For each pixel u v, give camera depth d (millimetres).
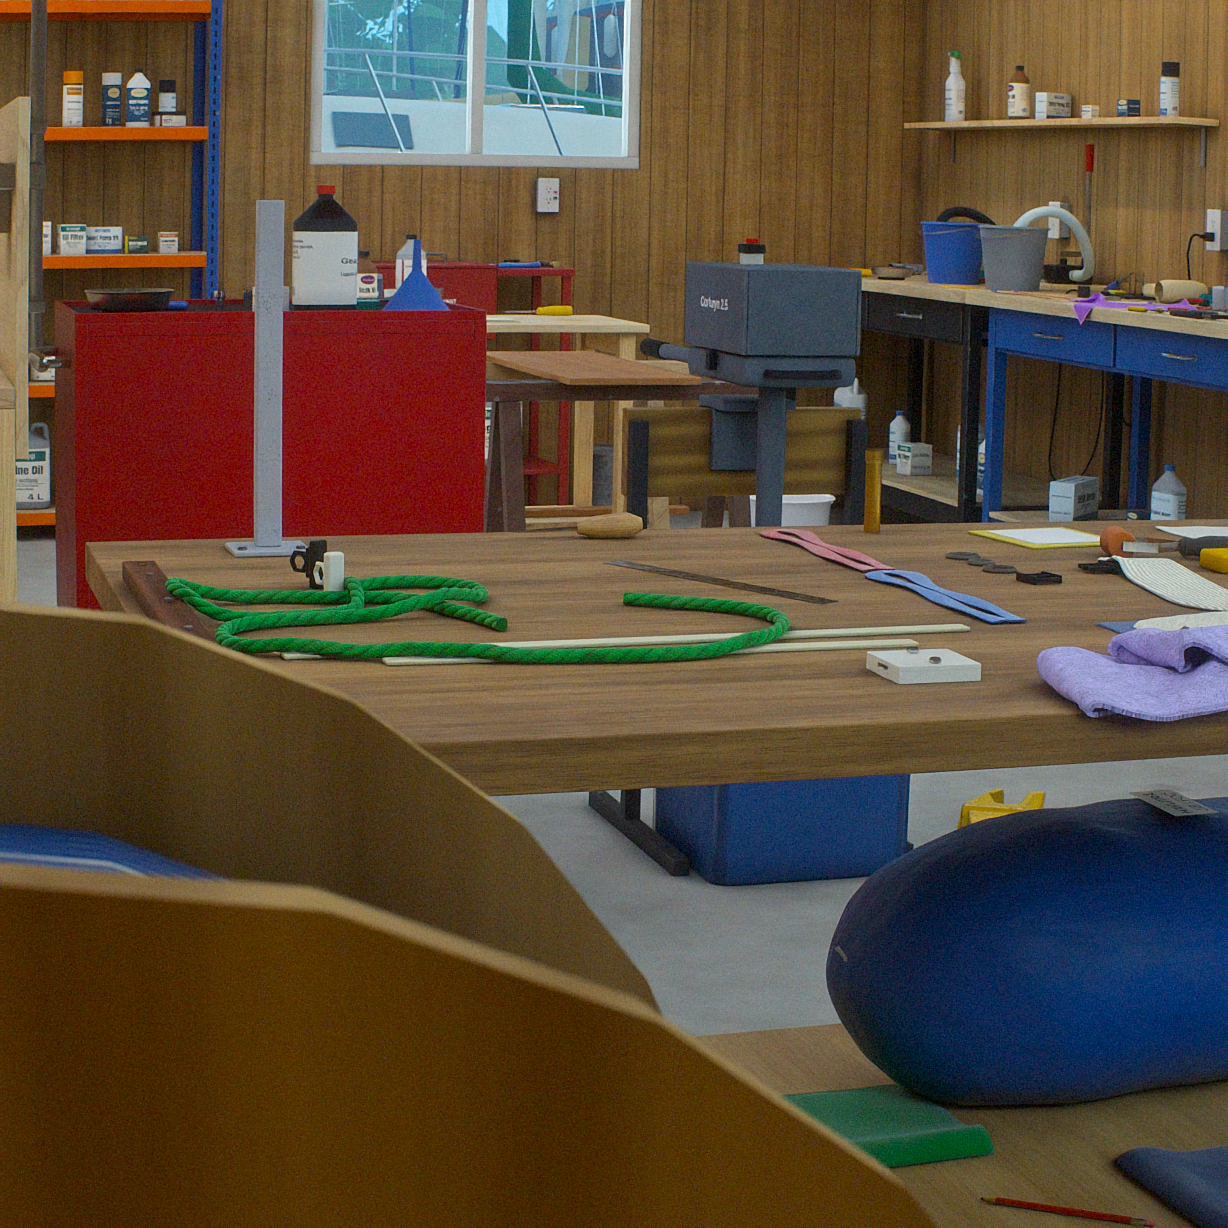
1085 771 5139
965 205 8850
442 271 8271
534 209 8815
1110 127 7764
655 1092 253
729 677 1937
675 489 4522
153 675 395
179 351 3971
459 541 2641
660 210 8948
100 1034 235
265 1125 242
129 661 393
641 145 8886
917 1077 2550
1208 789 4989
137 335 3948
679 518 8959
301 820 406
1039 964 2487
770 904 4146
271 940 239
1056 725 1826
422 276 4142
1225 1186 2366
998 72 8530
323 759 405
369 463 4093
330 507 4087
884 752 1789
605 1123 252
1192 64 7237
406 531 4130
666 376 5827
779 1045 2805
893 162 9171
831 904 4151
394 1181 247
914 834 4614
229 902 237
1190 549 2615
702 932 3983
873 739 1784
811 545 2636
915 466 8296
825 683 1921
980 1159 2463
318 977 241
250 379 4012
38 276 3362
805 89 9025
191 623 2022
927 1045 2515
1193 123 7080
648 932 3978
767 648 2043
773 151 9031
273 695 401
